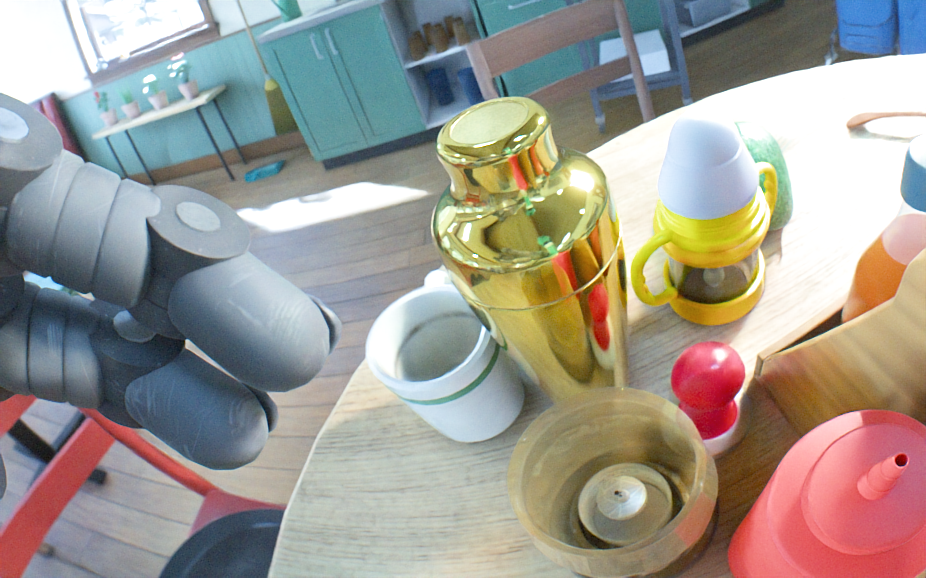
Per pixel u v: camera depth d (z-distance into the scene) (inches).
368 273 52.58
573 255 5.58
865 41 55.17
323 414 29.60
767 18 94.69
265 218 73.22
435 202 67.14
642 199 15.59
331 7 97.73
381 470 6.76
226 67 101.71
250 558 6.53
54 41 91.72
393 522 5.13
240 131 104.89
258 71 103.14
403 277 50.49
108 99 93.60
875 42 53.53
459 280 6.02
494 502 5.60
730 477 4.63
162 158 102.66
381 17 82.81
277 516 9.27
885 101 14.25
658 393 7.62
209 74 101.28
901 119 12.73
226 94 102.84
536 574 3.52
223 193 88.23
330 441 7.72
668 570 2.83
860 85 16.20
